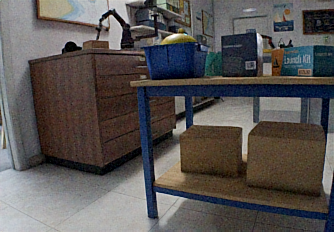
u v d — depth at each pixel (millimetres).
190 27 4916
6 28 1657
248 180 1042
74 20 2259
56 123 1834
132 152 2057
